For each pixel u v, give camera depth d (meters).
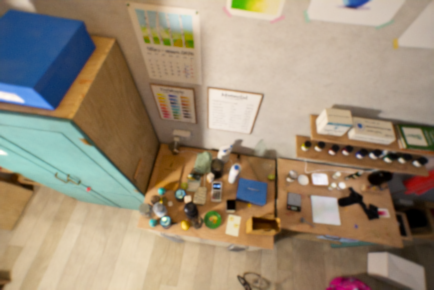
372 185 1.679
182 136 1.707
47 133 0.907
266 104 1.307
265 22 0.870
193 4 0.849
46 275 2.197
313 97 1.197
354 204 1.696
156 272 2.227
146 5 0.877
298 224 1.616
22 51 0.795
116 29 0.999
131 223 2.439
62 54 0.812
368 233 1.600
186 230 1.616
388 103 1.155
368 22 0.814
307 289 2.193
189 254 2.311
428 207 2.177
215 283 2.196
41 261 2.252
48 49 0.804
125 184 1.482
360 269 2.288
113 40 1.019
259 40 0.944
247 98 1.272
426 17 0.776
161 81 1.263
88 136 0.930
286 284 2.207
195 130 1.694
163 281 2.193
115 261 2.263
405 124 1.281
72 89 0.877
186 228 1.578
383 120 1.277
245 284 2.100
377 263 2.183
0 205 2.265
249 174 1.831
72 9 0.945
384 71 0.989
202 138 1.789
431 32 0.817
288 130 1.511
